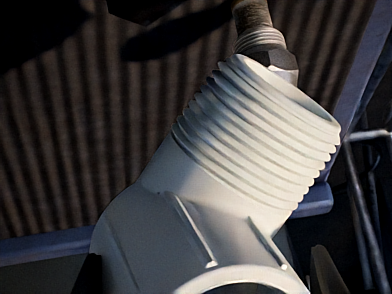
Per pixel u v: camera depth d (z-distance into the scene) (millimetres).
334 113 369
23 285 1173
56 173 360
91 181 373
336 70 328
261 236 206
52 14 266
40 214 393
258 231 207
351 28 304
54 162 352
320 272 209
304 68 323
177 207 209
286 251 1149
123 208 219
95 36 280
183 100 327
